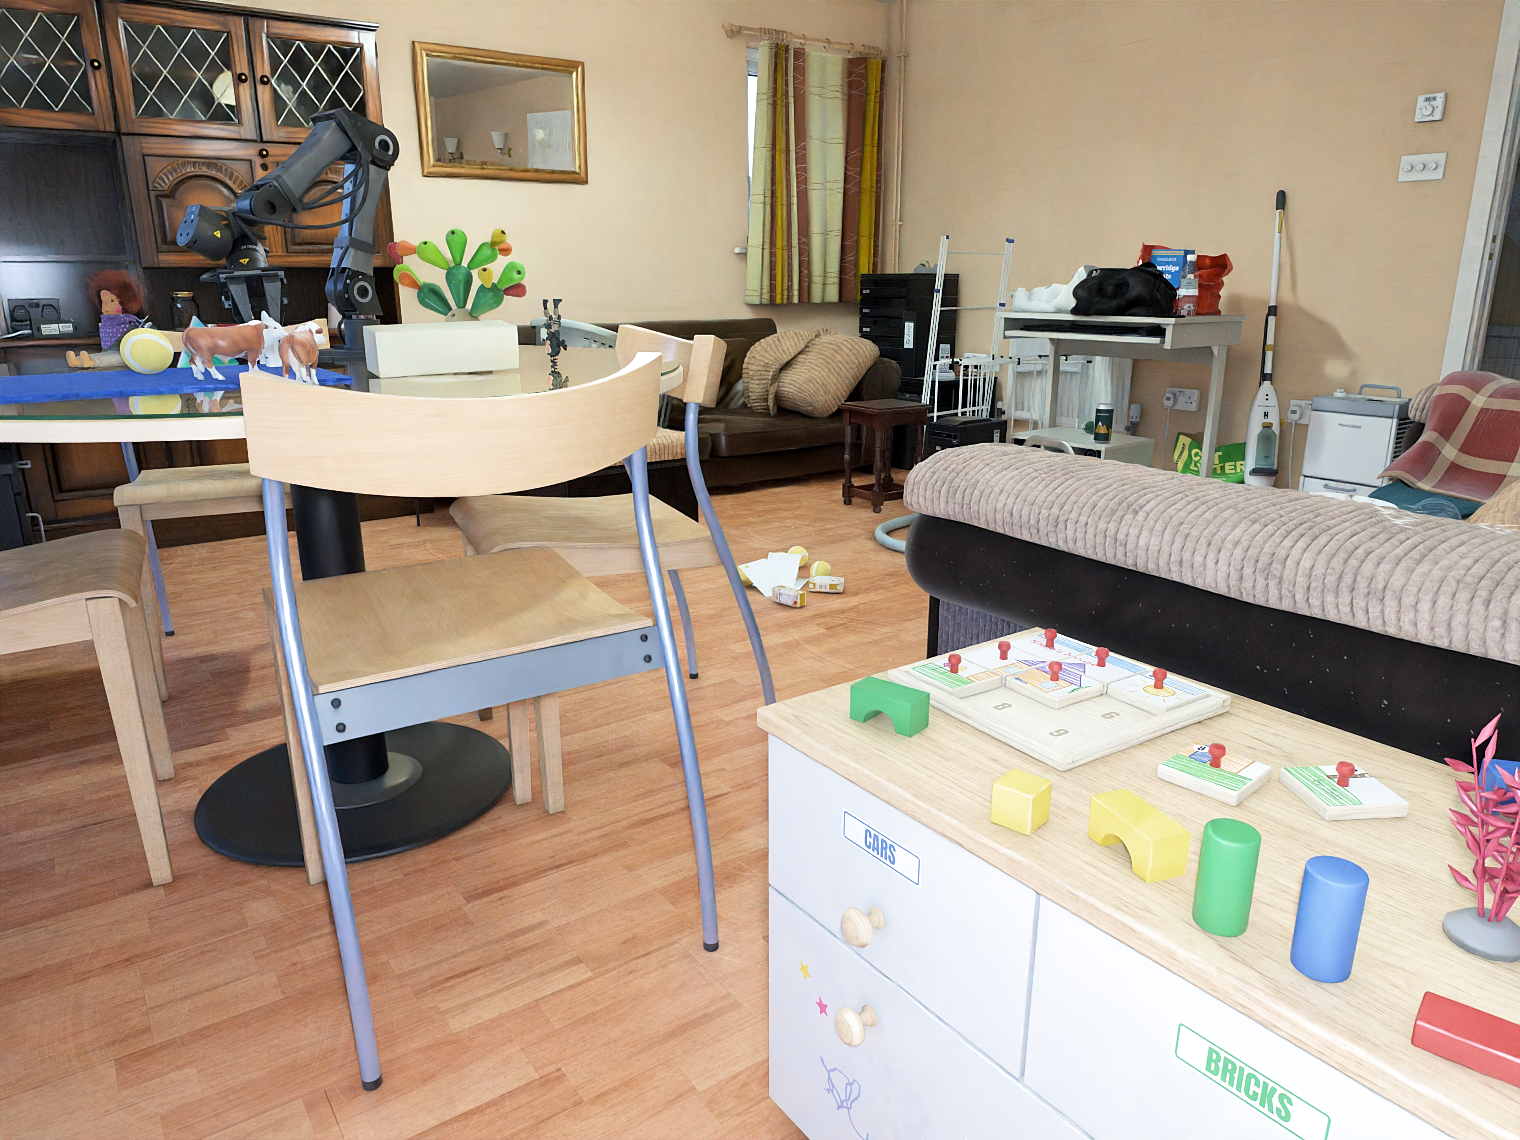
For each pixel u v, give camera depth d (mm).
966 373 5340
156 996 1309
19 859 1619
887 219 5624
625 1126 1110
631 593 3001
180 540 3541
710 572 3215
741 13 4867
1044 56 4628
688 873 1586
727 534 3693
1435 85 3398
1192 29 4046
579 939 1427
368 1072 1151
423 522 3883
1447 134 3394
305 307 4027
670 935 1436
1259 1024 590
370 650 1257
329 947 1408
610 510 2015
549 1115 1124
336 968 1365
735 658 2487
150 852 1532
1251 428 3839
